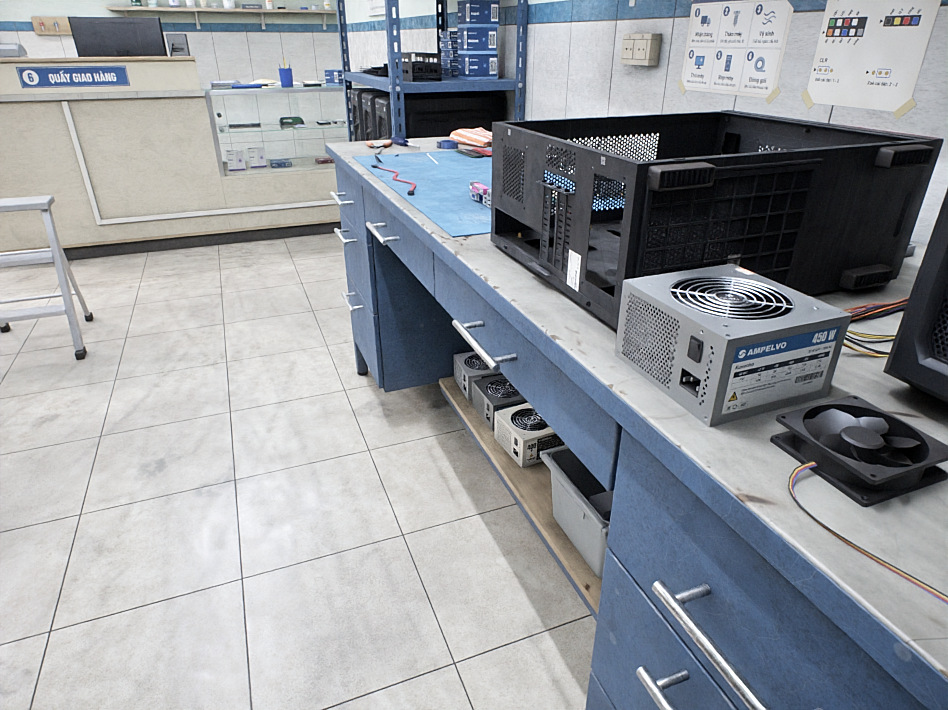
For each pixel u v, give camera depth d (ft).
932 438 1.577
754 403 1.795
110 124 11.022
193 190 11.980
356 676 4.089
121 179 11.452
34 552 5.075
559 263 2.648
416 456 6.243
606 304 2.347
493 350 3.024
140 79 10.851
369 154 5.938
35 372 7.814
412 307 6.048
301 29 15.798
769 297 2.008
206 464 6.125
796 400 1.866
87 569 4.913
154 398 7.249
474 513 5.493
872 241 2.617
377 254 5.678
